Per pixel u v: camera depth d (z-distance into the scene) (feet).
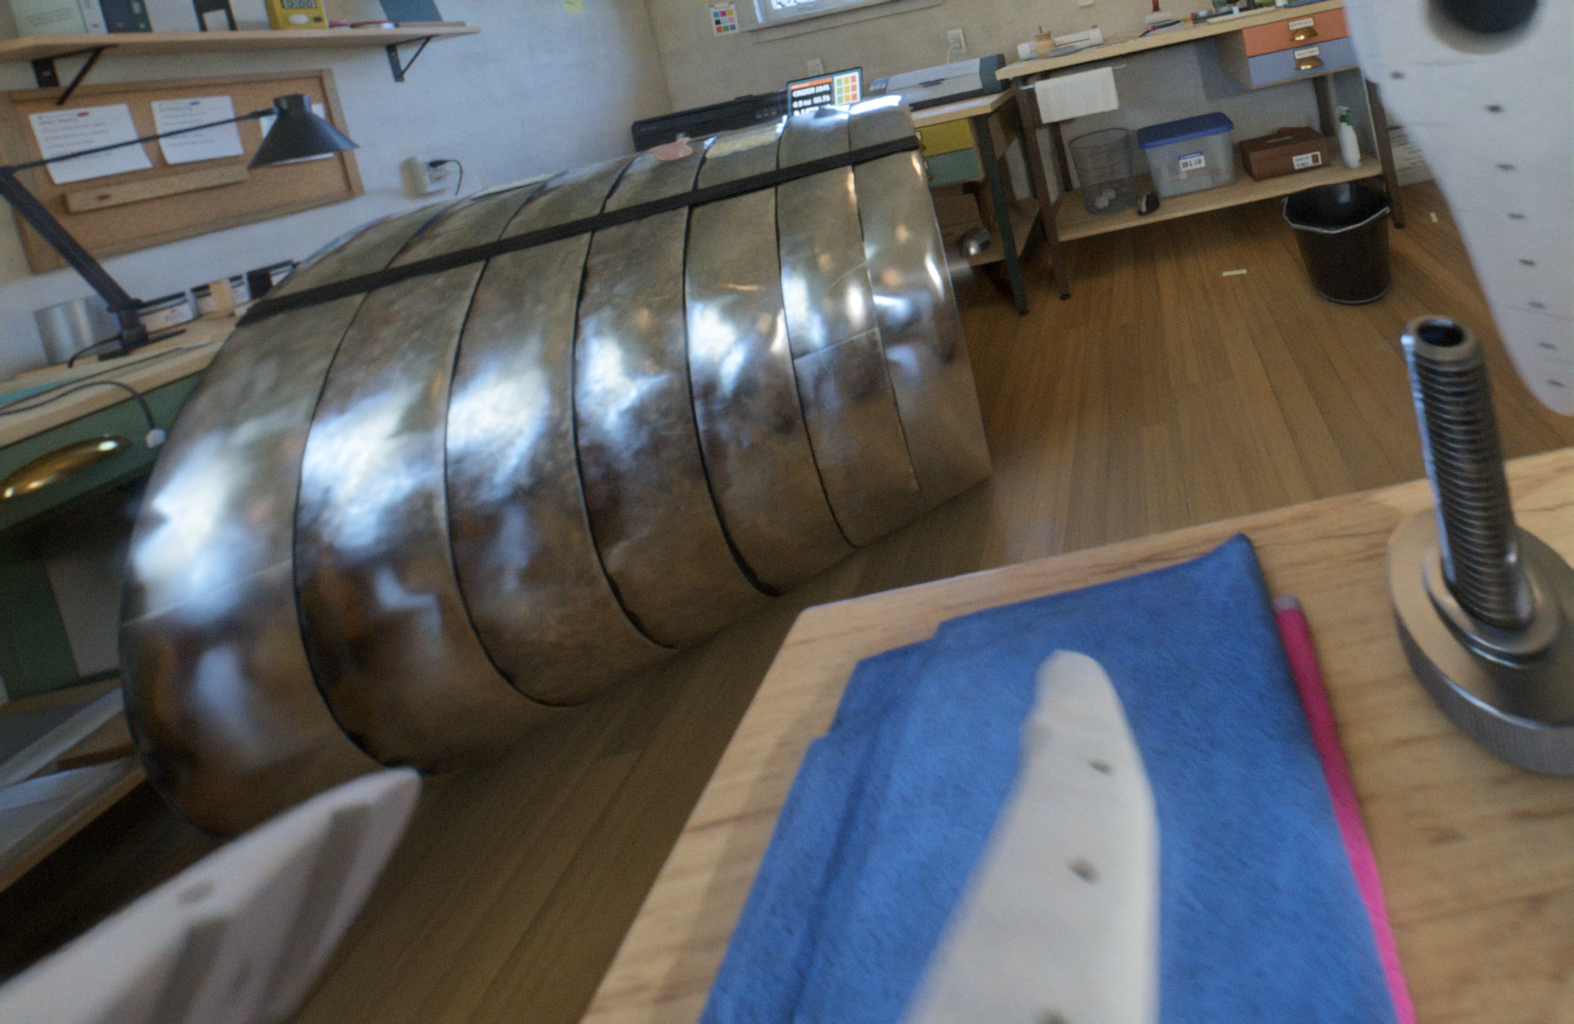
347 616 2.026
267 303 2.398
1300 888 0.331
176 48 3.949
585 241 2.757
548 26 6.771
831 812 0.428
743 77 8.302
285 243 4.411
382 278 2.522
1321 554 0.566
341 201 4.759
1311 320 4.983
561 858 2.382
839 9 8.077
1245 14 6.274
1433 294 4.985
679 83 8.298
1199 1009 0.299
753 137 3.538
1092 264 7.065
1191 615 0.497
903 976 0.330
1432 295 4.973
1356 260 4.936
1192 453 3.802
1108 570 0.596
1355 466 3.443
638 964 0.389
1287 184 6.582
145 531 1.929
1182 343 5.045
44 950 2.441
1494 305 0.310
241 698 1.916
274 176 4.402
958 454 3.097
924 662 0.512
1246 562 0.539
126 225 3.732
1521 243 0.278
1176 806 0.376
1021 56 6.929
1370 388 4.045
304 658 1.980
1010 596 0.590
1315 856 0.342
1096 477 3.772
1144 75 8.351
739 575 2.641
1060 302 6.266
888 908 0.358
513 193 3.084
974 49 8.314
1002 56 7.121
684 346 2.574
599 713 2.936
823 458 2.710
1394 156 7.373
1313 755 0.391
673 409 2.485
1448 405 0.432
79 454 2.468
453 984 2.086
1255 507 3.312
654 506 2.409
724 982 0.360
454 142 5.619
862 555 3.552
